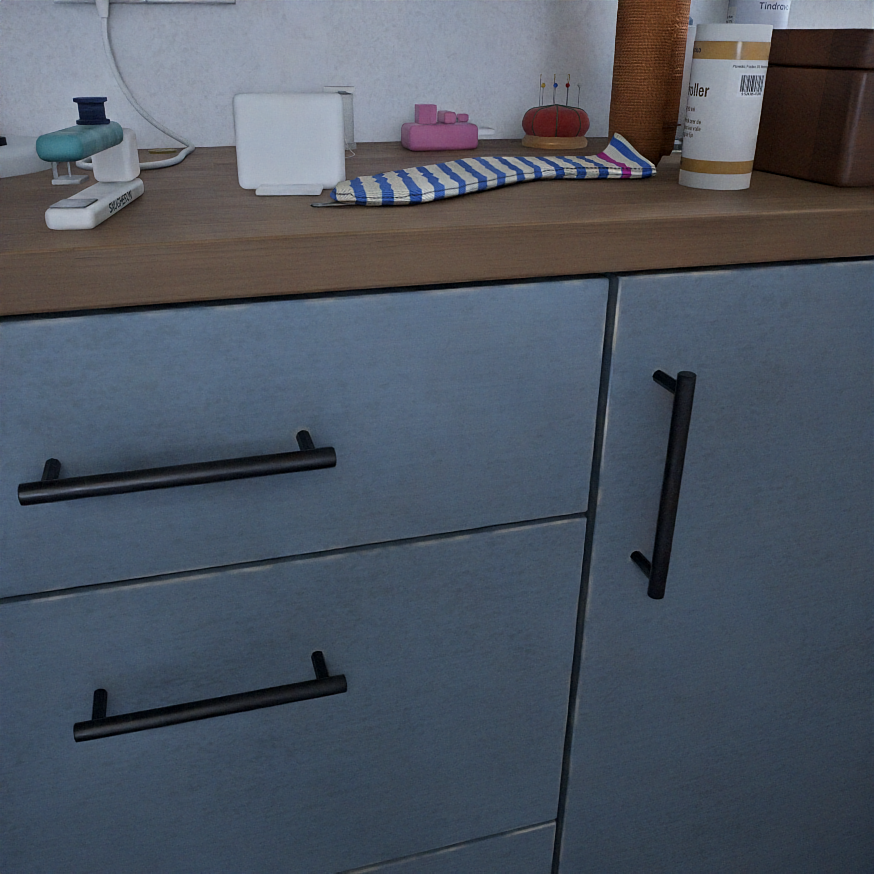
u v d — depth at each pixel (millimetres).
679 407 486
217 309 422
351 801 586
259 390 445
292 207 484
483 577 538
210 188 548
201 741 528
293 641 517
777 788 724
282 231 422
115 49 736
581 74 862
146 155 714
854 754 737
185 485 419
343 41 786
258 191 519
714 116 540
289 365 444
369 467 483
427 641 546
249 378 441
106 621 475
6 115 733
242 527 475
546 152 744
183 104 770
